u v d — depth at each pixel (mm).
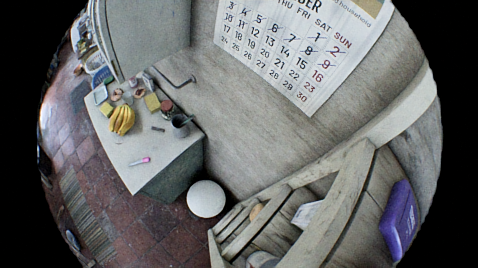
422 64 90
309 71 270
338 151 282
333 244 139
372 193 175
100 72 1146
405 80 147
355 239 144
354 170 188
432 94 82
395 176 197
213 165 1139
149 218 1321
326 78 254
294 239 416
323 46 221
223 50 389
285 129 422
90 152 1431
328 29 195
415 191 199
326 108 298
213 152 953
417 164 182
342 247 138
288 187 484
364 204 166
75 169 1286
